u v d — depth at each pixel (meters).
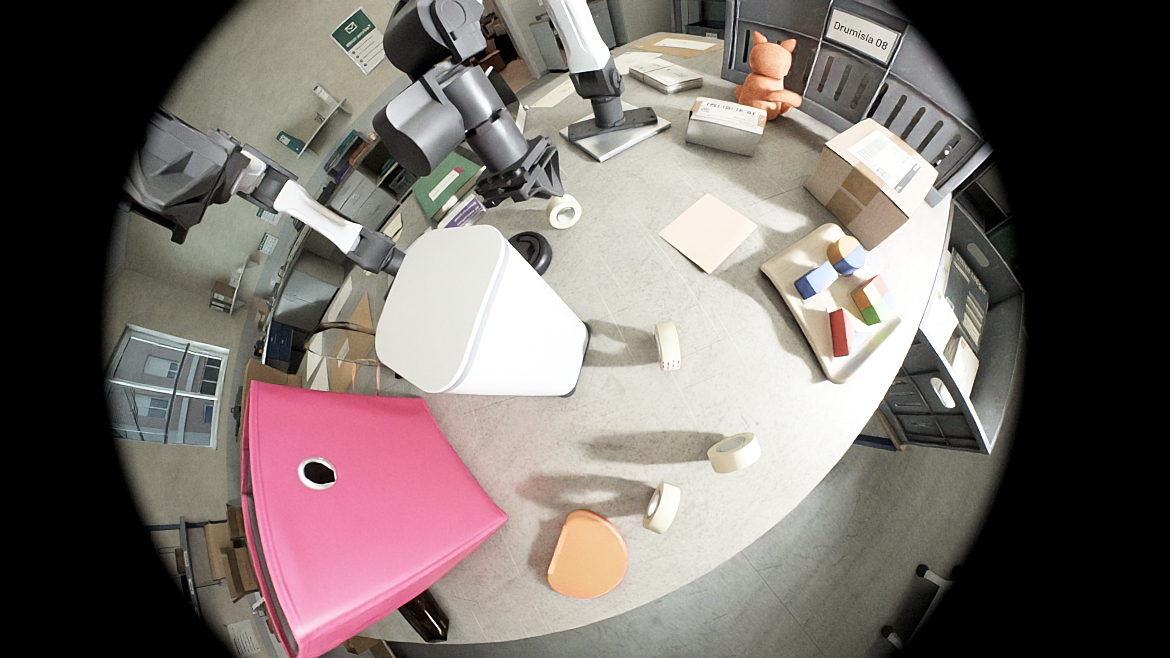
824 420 0.180
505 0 1.300
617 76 0.288
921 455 0.353
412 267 0.149
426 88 0.118
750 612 0.489
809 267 0.212
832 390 0.184
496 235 0.125
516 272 0.135
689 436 0.239
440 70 0.113
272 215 1.555
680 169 0.334
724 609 0.542
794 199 0.251
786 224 0.250
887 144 0.122
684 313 0.278
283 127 1.078
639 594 0.194
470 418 0.343
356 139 1.744
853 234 0.202
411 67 0.117
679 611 0.609
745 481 0.200
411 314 0.134
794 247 0.228
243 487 0.140
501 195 0.231
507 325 0.138
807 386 0.199
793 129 0.271
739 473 0.205
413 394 0.402
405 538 0.155
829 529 0.491
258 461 0.096
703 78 0.384
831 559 0.430
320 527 0.104
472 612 0.244
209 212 0.899
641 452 0.253
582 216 0.372
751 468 0.202
